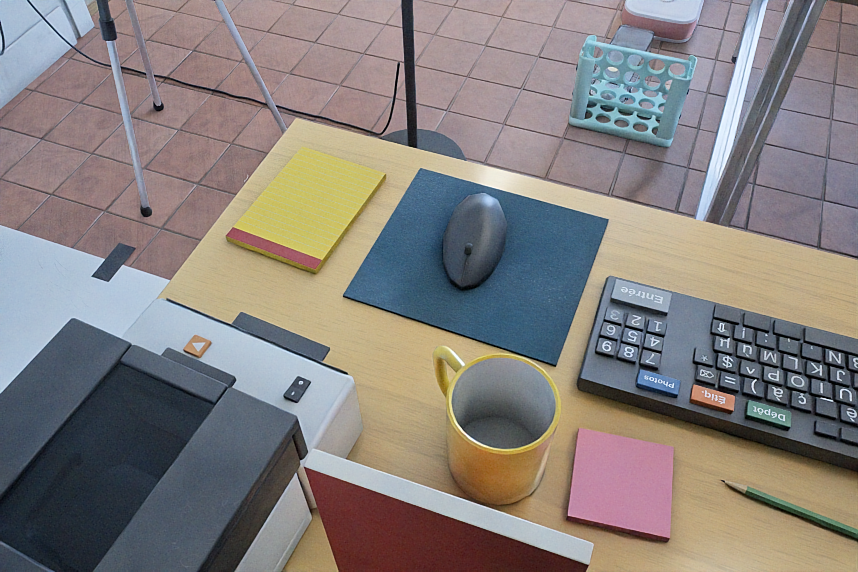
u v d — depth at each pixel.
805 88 2.113
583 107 1.969
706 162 1.931
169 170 1.943
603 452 0.602
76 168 1.954
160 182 1.915
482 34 2.300
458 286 0.714
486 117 2.055
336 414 0.548
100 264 1.743
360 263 0.741
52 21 2.194
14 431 0.478
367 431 0.627
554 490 0.593
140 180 1.776
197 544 0.431
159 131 2.039
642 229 0.764
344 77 2.176
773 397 0.616
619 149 1.967
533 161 1.943
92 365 0.508
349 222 0.765
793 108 2.060
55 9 2.201
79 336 0.523
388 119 1.894
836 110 2.052
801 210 1.822
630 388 0.625
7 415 0.485
